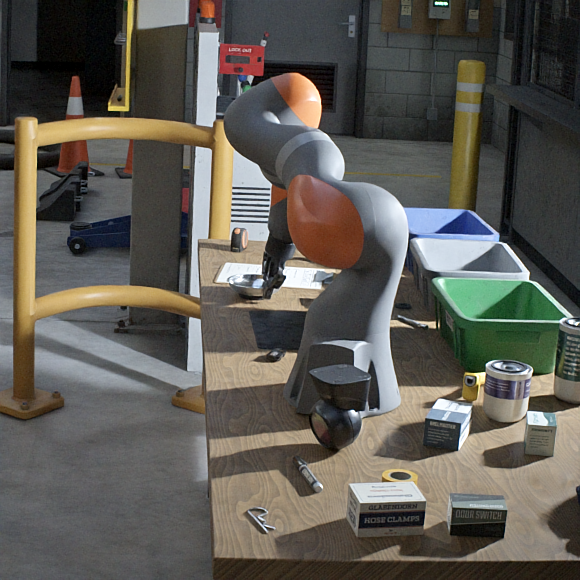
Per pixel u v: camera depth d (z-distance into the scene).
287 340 3.166
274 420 2.653
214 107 5.291
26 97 14.112
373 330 2.683
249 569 2.061
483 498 2.171
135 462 4.583
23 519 4.102
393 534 2.144
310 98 2.957
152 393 5.273
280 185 3.189
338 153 2.815
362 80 11.919
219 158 4.906
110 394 5.246
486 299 3.265
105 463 4.565
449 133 12.036
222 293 3.568
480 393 2.839
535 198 7.523
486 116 11.994
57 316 6.263
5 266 7.138
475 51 11.858
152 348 5.837
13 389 5.052
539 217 7.427
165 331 6.036
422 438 2.575
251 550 2.085
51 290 6.702
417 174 10.323
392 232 2.651
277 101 2.940
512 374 2.626
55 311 5.078
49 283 6.831
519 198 7.887
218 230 4.970
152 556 3.887
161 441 4.781
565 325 2.763
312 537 2.136
